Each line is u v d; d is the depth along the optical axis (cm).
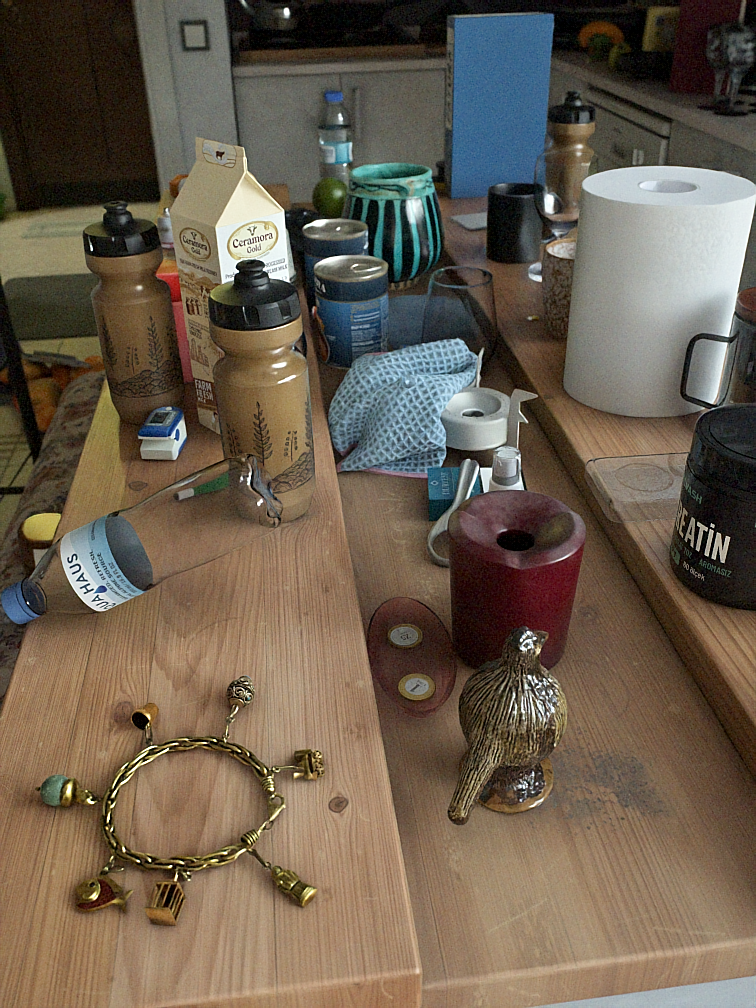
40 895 46.1
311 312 124.9
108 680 59.3
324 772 52.2
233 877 46.7
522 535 66.2
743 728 56.1
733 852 51.3
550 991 46.7
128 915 45.0
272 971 42.4
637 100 227.3
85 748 54.4
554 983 46.3
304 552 71.1
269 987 41.8
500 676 51.8
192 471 82.3
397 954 43.0
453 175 161.1
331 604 65.5
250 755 53.1
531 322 111.5
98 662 60.8
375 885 46.1
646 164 228.0
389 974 42.2
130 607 65.7
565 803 54.4
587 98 265.4
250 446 69.8
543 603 59.3
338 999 42.5
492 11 341.8
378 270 106.3
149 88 276.5
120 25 455.6
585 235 85.0
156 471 82.4
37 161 484.2
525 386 99.7
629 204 79.7
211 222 75.3
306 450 72.2
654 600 68.5
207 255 77.4
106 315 83.6
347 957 42.9
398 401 84.8
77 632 63.5
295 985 41.9
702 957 46.8
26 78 462.9
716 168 194.5
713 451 60.0
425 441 84.3
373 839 48.5
